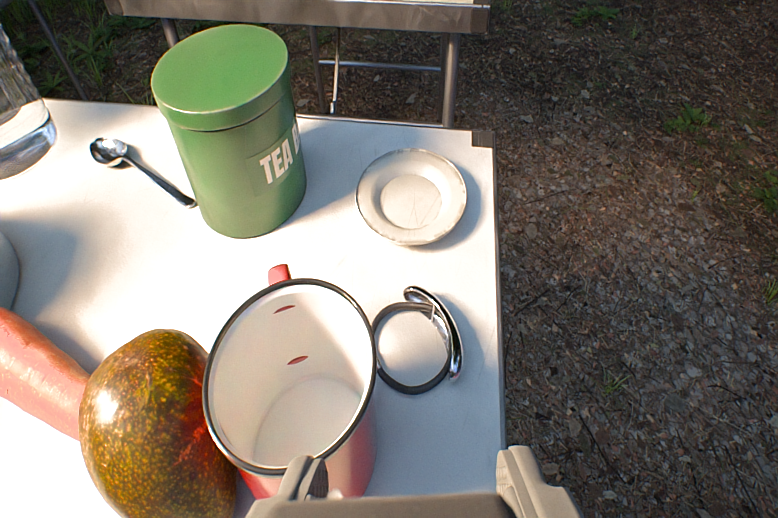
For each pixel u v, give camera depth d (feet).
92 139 1.533
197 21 7.013
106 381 0.720
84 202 1.359
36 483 0.903
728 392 3.468
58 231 1.293
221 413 0.748
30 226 1.307
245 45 1.172
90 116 1.609
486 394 0.986
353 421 0.678
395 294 1.142
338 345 0.918
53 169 1.449
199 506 0.741
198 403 0.754
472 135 1.496
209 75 1.094
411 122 2.669
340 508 0.173
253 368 0.875
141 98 5.913
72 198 1.370
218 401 0.743
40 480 0.906
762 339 3.719
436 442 0.930
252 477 0.699
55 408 0.886
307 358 0.965
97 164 1.458
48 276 1.201
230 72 1.099
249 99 1.032
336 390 0.988
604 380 3.480
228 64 1.120
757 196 4.510
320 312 0.868
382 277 1.173
